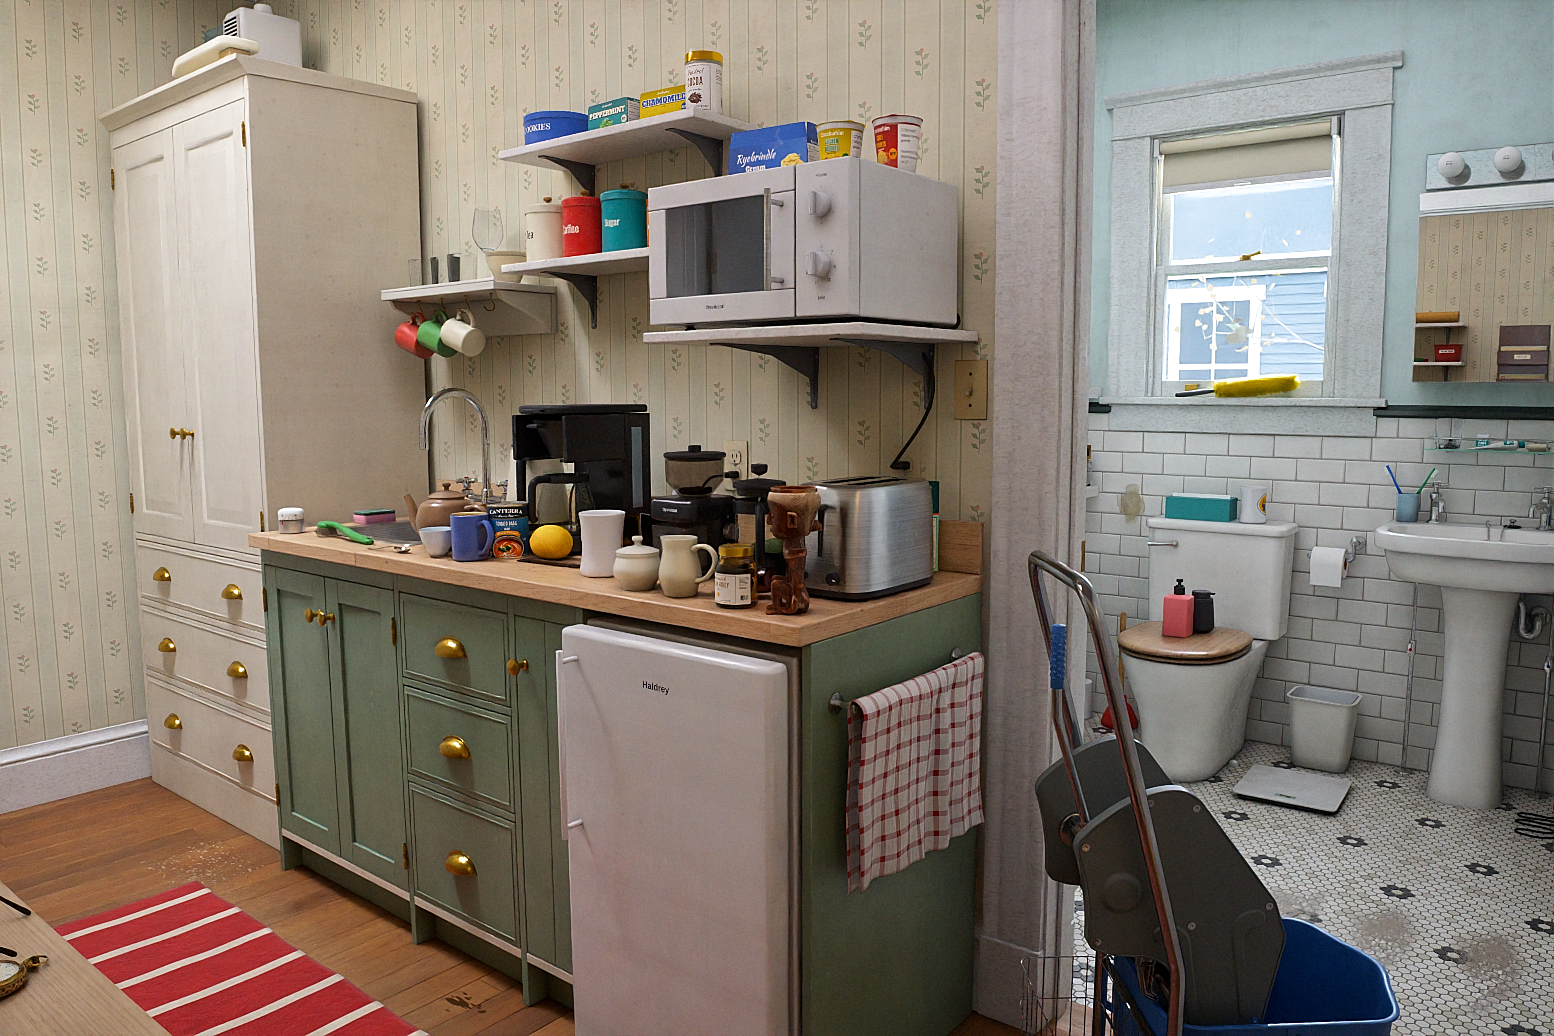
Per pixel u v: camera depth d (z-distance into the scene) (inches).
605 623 77.06
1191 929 56.90
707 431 99.73
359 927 100.17
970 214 81.29
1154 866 54.40
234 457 114.96
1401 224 135.18
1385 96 134.16
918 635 75.45
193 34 137.88
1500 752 127.30
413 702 93.48
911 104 83.51
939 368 84.15
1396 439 137.68
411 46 122.77
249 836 120.69
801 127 81.37
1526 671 130.78
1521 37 125.13
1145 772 64.70
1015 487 80.33
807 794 66.96
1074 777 60.43
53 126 126.21
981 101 79.85
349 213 116.11
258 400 110.40
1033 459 79.26
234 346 112.79
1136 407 158.20
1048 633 65.70
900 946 76.54
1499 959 92.16
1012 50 77.31
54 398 128.59
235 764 121.68
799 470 93.54
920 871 77.99
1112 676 53.26
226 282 112.73
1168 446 156.23
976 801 79.06
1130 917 56.84
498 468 119.44
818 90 88.74
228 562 117.98
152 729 136.00
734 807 67.39
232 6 141.44
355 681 99.84
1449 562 120.29
